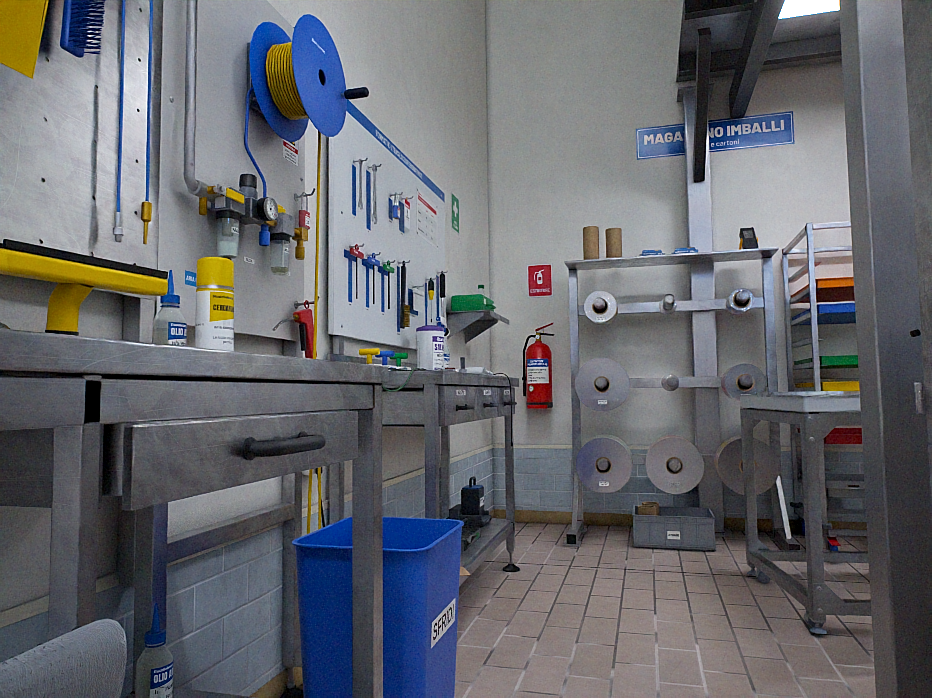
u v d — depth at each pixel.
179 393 0.656
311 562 1.372
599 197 4.156
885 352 1.376
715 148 3.986
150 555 1.218
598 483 3.589
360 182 2.220
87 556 0.543
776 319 3.838
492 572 2.990
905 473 1.352
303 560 1.378
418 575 1.322
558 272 4.194
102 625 0.499
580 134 4.214
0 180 0.989
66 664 0.457
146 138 1.284
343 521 1.633
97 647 0.482
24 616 1.045
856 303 1.497
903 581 1.341
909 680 1.327
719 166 3.976
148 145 1.238
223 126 1.524
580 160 4.203
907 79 1.087
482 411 2.444
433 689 1.387
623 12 4.190
